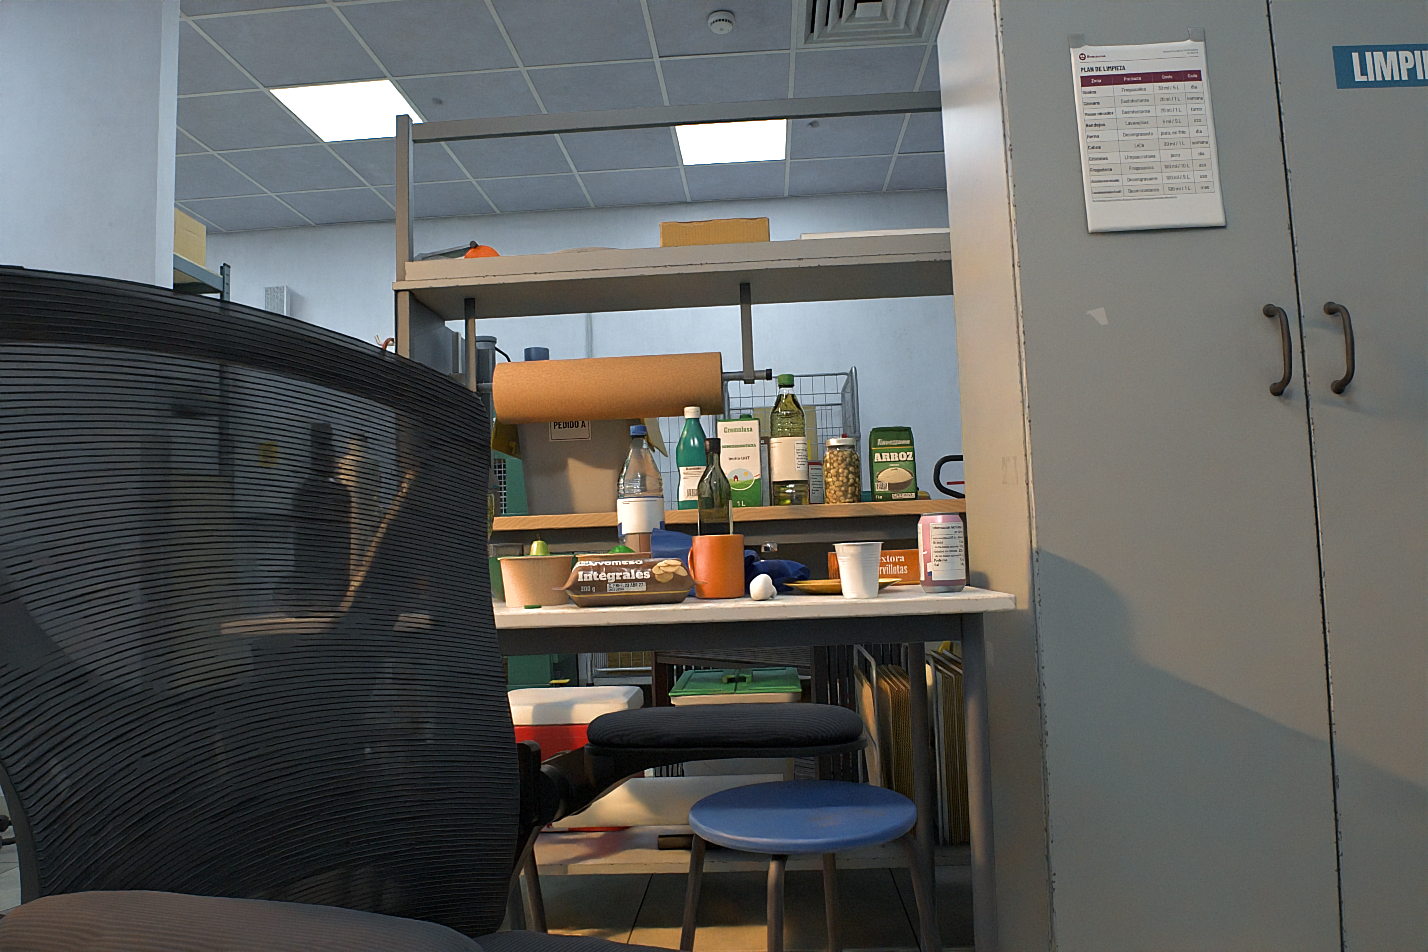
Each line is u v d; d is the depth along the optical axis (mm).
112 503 632
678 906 2184
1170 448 1414
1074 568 1409
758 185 5707
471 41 3971
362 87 4314
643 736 837
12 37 3315
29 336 574
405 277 2056
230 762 661
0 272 552
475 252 2102
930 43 4122
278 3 3618
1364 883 1356
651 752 828
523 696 2362
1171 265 1432
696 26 3935
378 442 865
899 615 1260
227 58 3990
